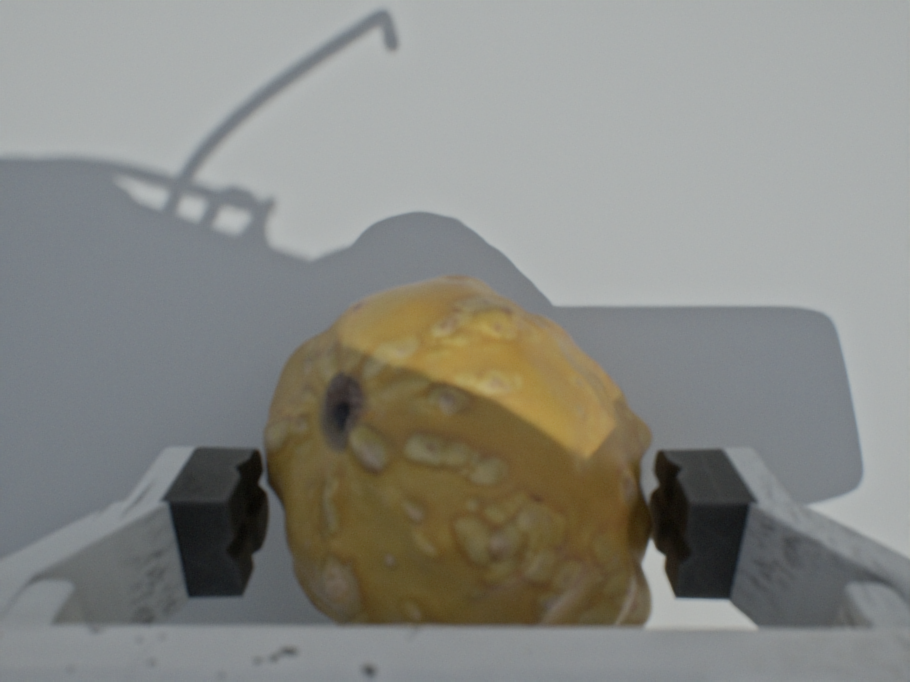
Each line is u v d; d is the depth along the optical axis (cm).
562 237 16.8
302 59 18.0
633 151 17.4
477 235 16.9
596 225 16.9
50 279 16.6
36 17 18.4
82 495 15.4
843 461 15.5
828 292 16.5
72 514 15.3
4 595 7.8
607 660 6.0
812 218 16.9
